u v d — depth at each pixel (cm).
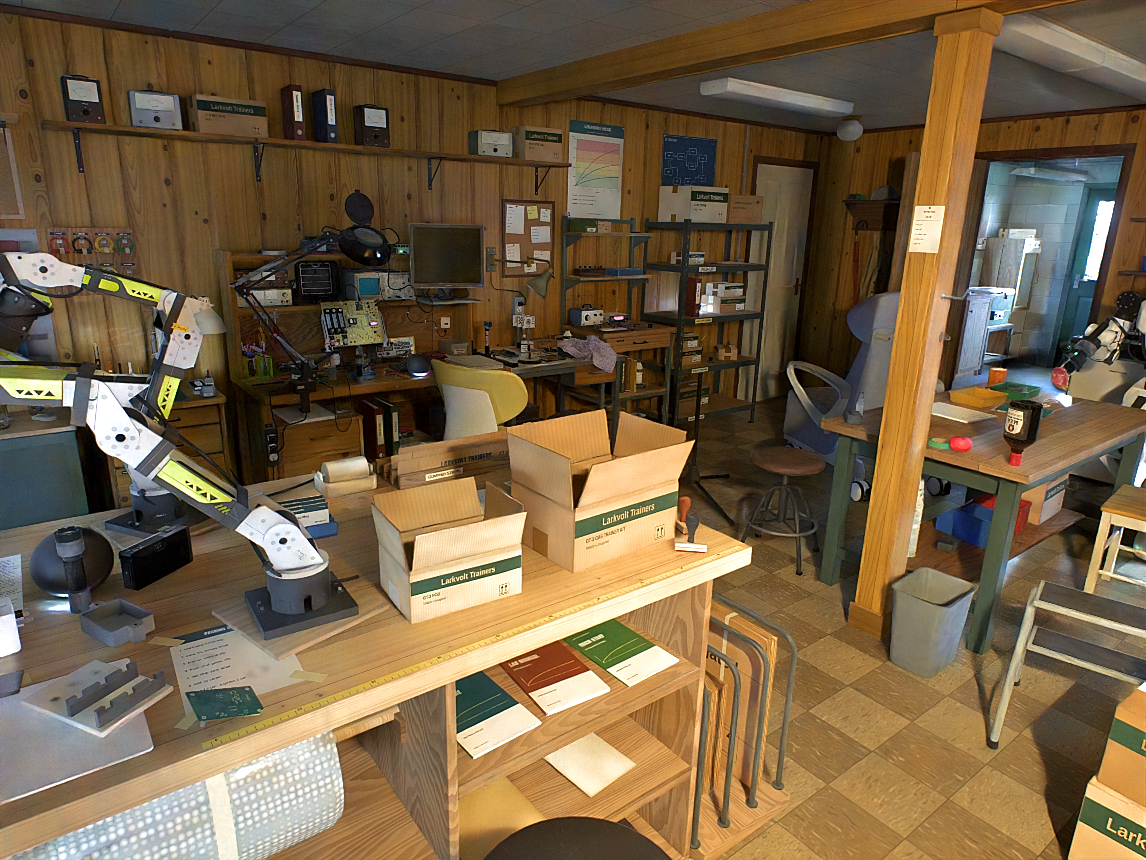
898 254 496.5
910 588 265.3
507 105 431.3
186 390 325.5
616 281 514.5
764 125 564.4
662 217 510.4
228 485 108.3
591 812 145.4
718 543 145.1
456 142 417.9
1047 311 835.8
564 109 456.1
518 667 148.8
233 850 102.8
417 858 124.7
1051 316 833.3
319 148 363.3
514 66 382.1
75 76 308.2
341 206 387.4
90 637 108.0
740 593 308.7
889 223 585.2
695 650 151.8
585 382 420.0
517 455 137.8
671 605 155.8
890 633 279.8
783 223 610.2
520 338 476.9
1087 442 279.3
